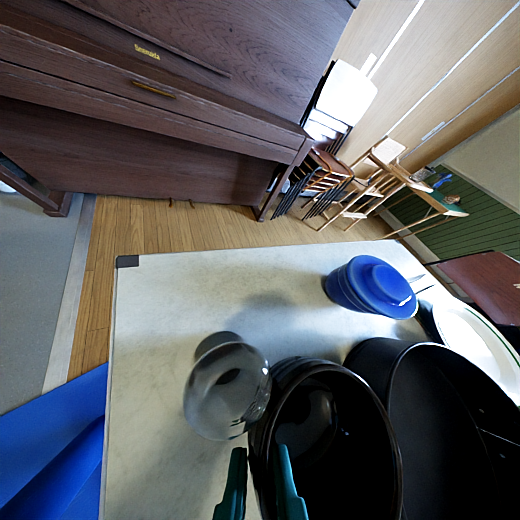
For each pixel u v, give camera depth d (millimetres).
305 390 152
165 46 473
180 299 172
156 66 514
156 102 478
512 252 1556
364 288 179
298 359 135
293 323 203
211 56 525
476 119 1393
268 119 635
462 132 1506
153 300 163
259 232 1302
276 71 596
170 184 979
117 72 406
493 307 607
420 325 289
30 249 704
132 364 131
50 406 488
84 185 858
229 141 638
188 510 102
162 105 487
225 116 553
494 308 606
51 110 561
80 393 521
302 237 1472
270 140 675
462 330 309
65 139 648
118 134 673
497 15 789
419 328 283
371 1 662
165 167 864
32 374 518
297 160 810
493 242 1643
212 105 516
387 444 109
